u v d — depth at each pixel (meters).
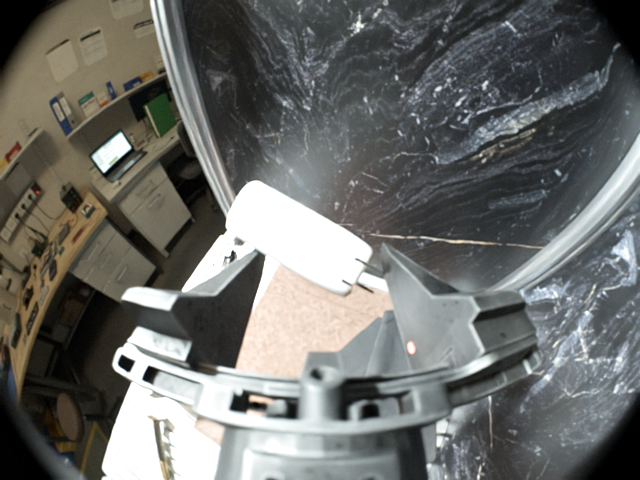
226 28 0.138
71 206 0.716
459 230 0.245
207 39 0.151
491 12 0.055
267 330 0.358
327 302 0.392
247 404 0.053
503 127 0.126
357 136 0.209
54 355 0.612
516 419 0.117
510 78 0.090
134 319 0.054
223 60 0.175
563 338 0.114
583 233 0.110
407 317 0.091
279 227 0.099
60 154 0.609
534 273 0.192
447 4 0.069
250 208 0.099
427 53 0.113
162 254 1.459
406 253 0.332
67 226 0.656
